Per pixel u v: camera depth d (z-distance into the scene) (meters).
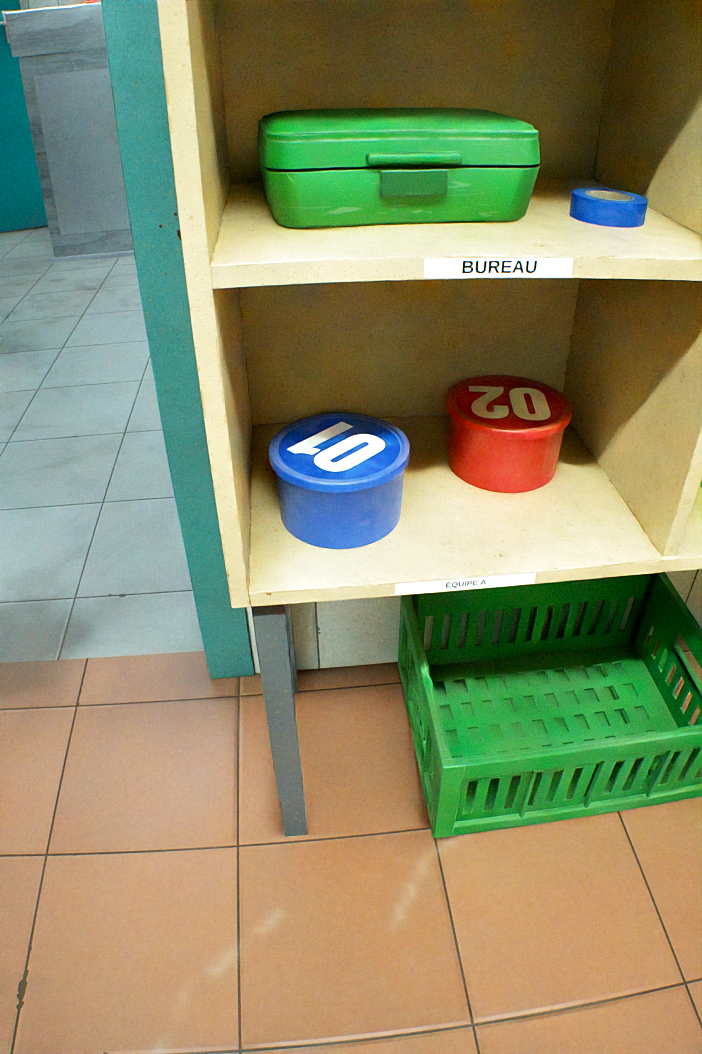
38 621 1.186
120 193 2.831
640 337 0.643
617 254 0.463
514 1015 0.695
